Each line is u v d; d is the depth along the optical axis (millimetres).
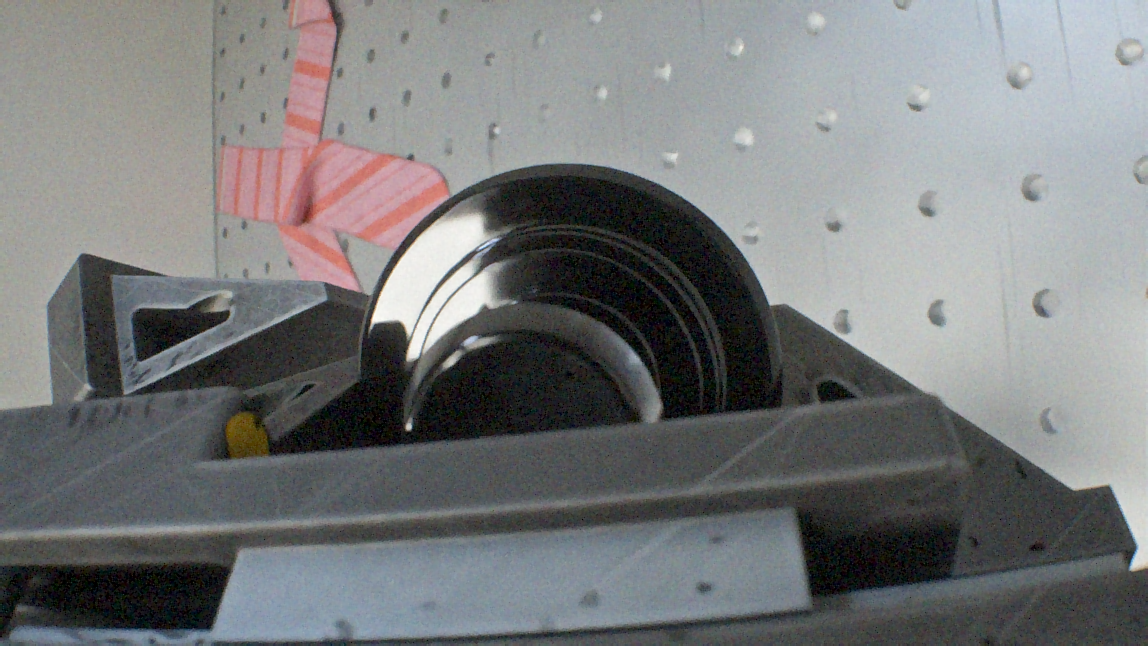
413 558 61
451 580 59
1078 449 358
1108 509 79
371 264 733
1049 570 57
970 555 79
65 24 842
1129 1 333
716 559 57
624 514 60
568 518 60
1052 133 362
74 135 848
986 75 382
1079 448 358
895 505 59
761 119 469
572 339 69
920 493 58
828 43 439
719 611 54
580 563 58
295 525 62
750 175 475
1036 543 78
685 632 50
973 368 392
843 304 439
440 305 93
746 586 55
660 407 72
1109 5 340
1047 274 367
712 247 95
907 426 59
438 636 56
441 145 663
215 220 958
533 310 71
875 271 426
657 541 59
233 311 155
